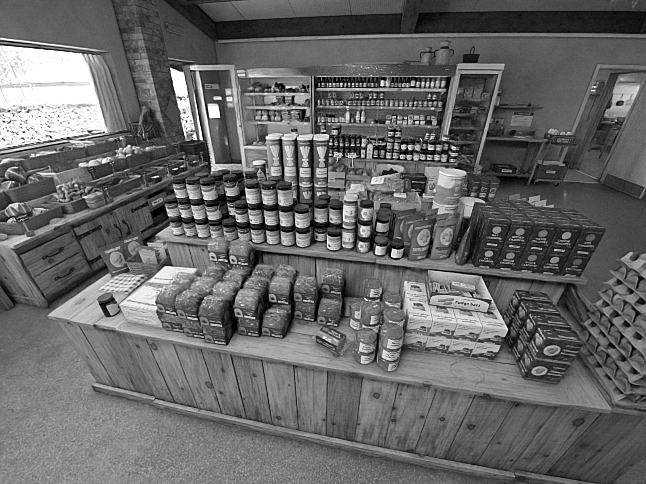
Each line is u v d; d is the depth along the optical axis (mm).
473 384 1033
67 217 2436
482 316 1103
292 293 1287
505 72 5046
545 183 5562
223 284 1234
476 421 1132
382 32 5057
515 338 1138
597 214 4152
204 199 1350
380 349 1046
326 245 1406
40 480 1265
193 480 1285
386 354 1032
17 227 2090
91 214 2558
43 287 2236
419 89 4930
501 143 5621
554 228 1089
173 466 1334
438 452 1296
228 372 1294
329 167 3005
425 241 1243
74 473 1295
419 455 1326
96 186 2863
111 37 3537
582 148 6434
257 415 1439
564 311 1401
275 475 1308
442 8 4644
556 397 983
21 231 2164
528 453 1192
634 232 3614
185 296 1154
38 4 2720
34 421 1501
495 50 4919
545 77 4963
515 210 1215
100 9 3349
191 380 1394
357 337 1077
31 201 2373
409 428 1241
